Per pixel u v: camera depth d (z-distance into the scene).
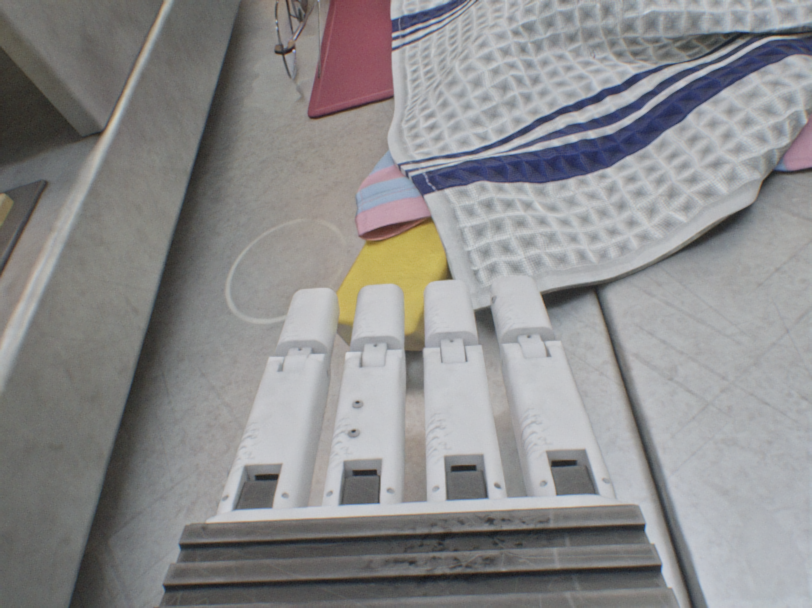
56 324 0.213
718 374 0.188
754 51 0.241
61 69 0.245
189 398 0.250
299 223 0.296
